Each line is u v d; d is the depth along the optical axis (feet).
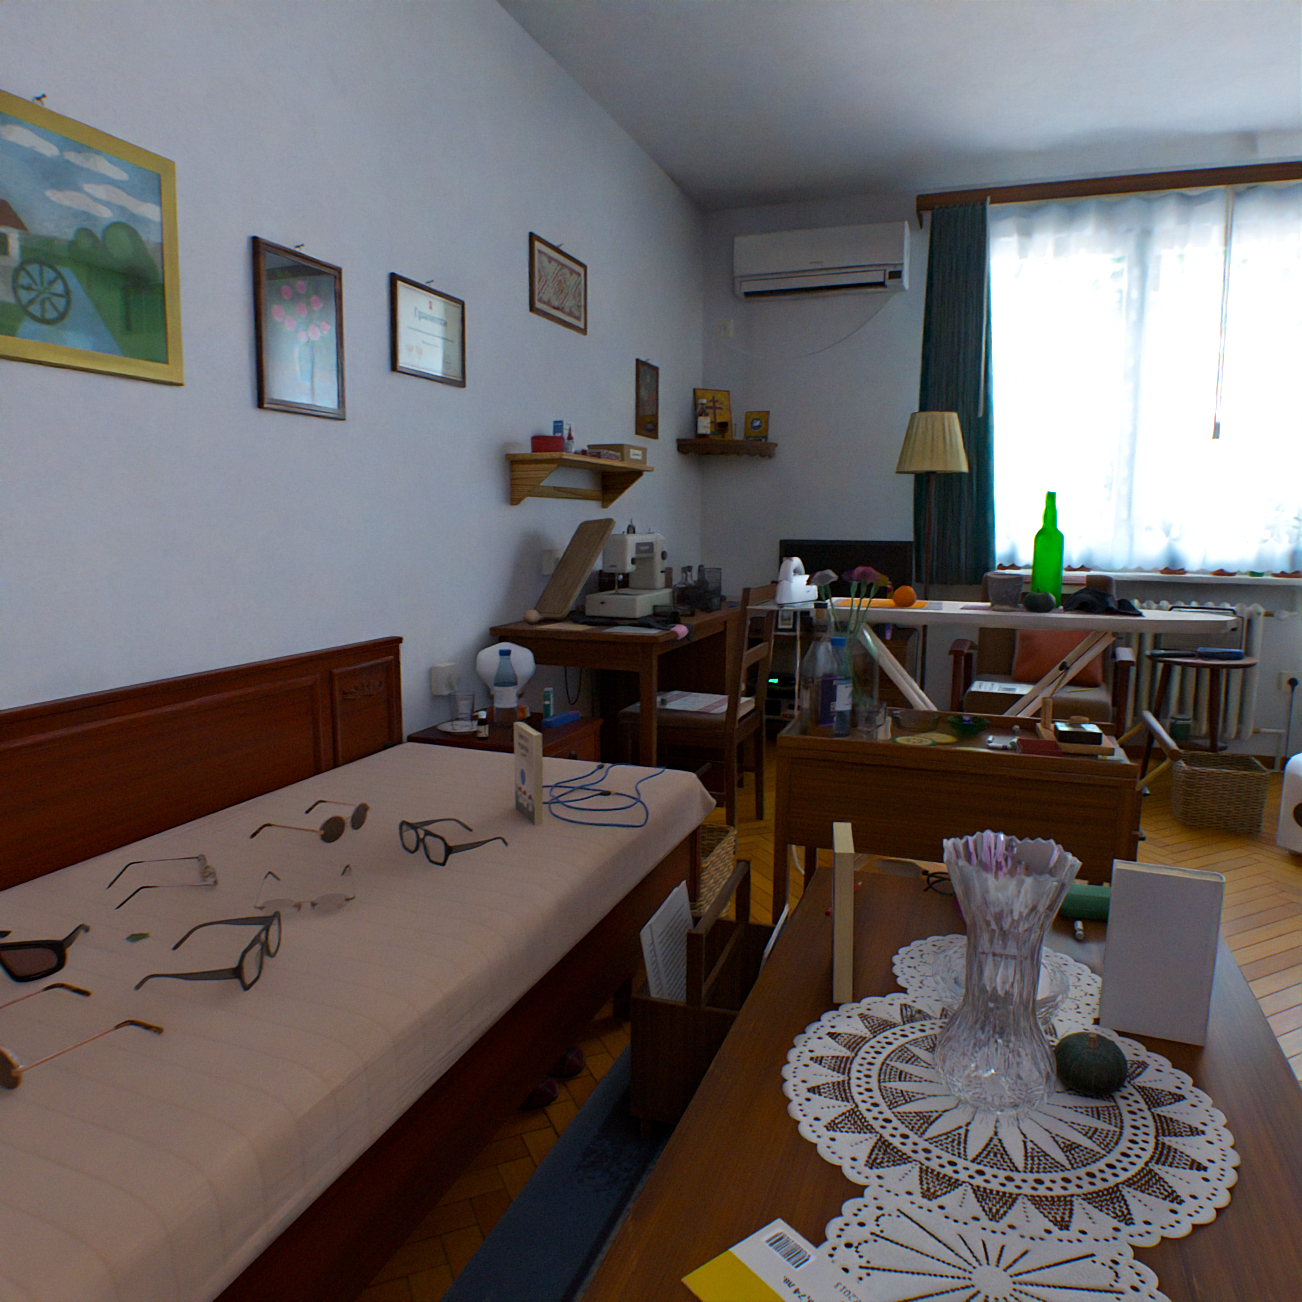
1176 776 10.998
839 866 3.612
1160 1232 2.437
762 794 10.870
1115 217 12.974
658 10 8.955
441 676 8.408
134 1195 2.441
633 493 12.829
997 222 13.529
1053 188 12.434
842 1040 3.415
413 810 5.820
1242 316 12.127
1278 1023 6.370
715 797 9.784
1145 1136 2.839
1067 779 5.658
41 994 3.481
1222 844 10.033
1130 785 5.533
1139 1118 2.929
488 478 9.197
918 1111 2.988
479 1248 4.364
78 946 3.889
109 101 5.063
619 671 11.630
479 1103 4.095
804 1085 3.131
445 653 8.645
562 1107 5.503
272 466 6.449
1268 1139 2.817
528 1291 4.112
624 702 11.660
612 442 12.049
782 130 11.792
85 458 5.093
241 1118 2.788
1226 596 13.098
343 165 6.929
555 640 9.098
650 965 5.241
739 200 14.457
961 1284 2.279
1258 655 12.659
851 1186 2.650
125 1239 2.320
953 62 9.909
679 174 13.369
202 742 5.792
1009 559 13.598
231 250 5.975
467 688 9.042
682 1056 4.993
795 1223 2.505
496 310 9.153
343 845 5.178
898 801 6.058
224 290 5.944
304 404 6.648
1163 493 12.719
